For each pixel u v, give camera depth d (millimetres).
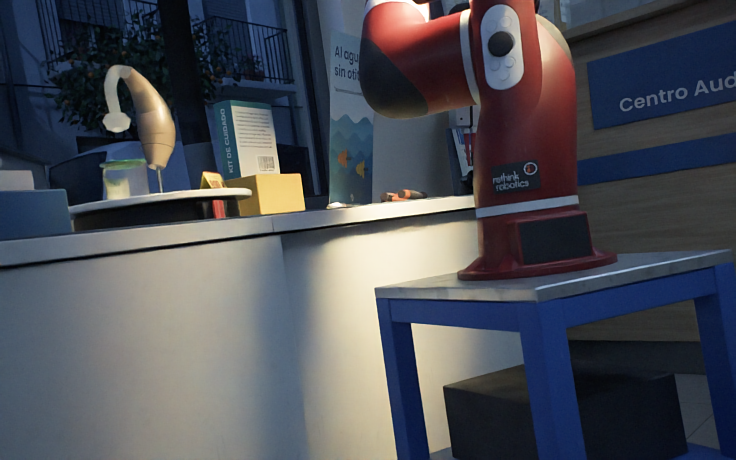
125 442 885
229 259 1030
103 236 881
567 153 948
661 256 947
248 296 1051
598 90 2283
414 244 1420
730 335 916
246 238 1059
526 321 786
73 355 846
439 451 1073
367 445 1252
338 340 1222
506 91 943
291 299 1147
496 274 914
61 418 830
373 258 1317
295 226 1130
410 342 1046
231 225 1032
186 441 949
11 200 891
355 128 1771
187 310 968
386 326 1043
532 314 777
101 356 871
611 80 2256
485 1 961
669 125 2170
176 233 959
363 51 1122
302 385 1147
